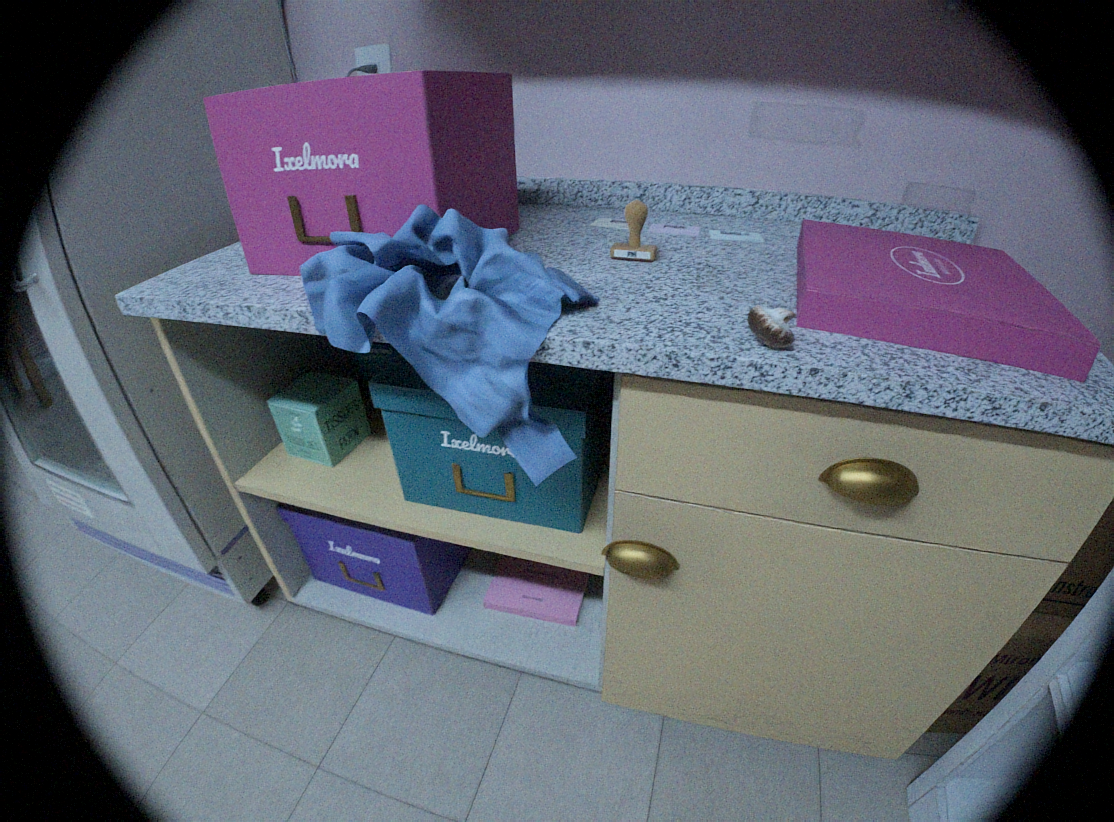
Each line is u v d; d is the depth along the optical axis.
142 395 0.787
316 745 0.903
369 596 1.068
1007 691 0.790
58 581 1.170
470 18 0.849
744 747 0.909
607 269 0.655
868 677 0.679
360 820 0.799
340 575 1.055
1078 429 0.393
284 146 0.552
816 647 0.669
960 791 0.710
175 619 1.116
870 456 0.490
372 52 0.917
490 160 0.675
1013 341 0.431
